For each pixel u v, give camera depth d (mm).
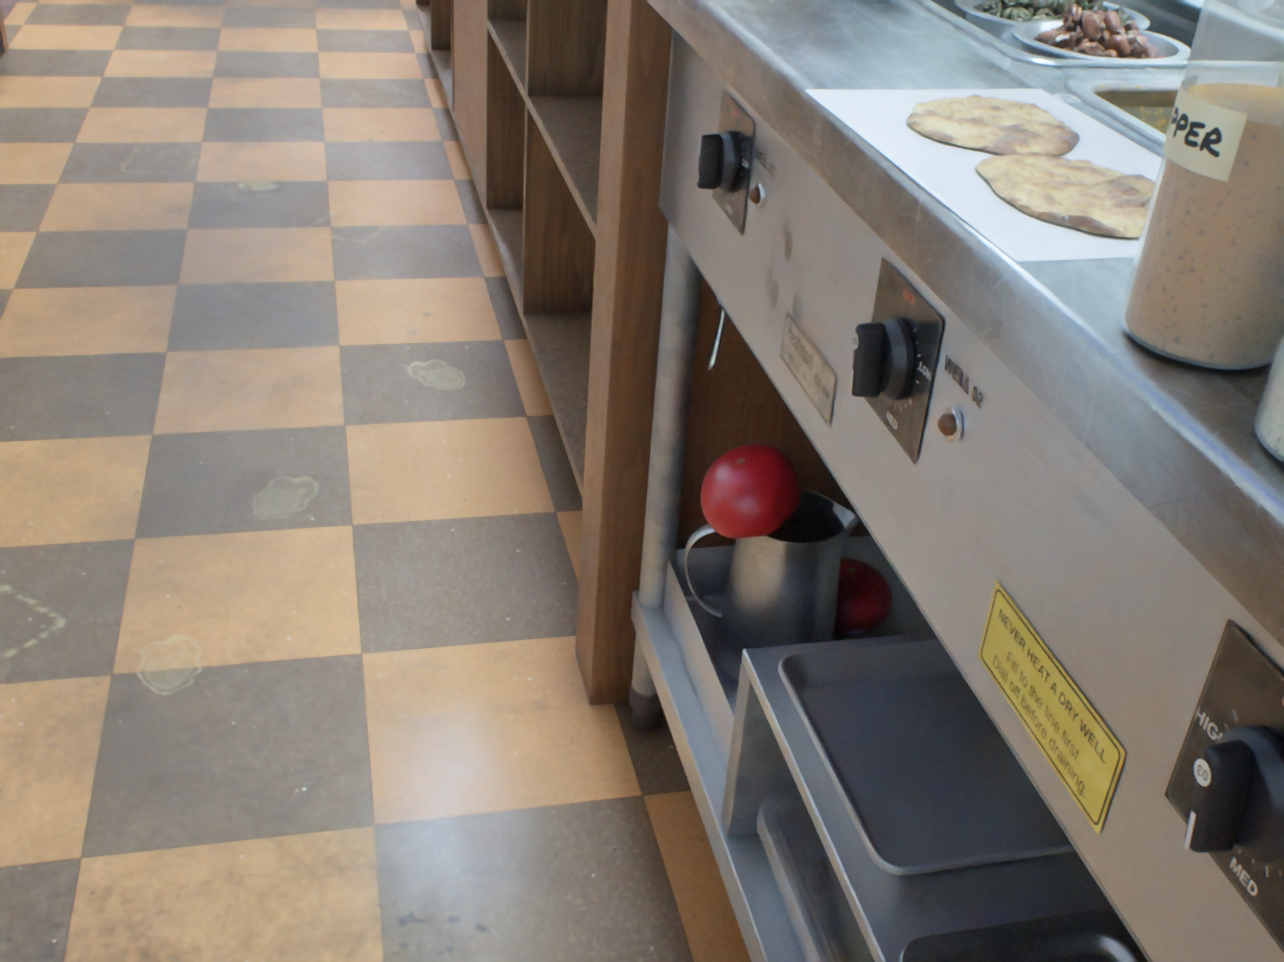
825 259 909
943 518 755
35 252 2782
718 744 1344
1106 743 603
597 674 1663
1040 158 709
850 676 1136
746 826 1252
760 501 1307
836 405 905
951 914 930
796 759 1053
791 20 973
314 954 1343
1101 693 606
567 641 1796
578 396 2158
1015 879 961
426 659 1745
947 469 746
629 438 1494
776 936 1161
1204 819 493
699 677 1402
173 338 2484
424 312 2654
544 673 1736
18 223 2909
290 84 3944
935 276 656
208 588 1844
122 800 1502
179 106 3694
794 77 842
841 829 992
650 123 1312
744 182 1069
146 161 3298
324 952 1346
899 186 691
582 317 2417
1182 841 553
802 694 1119
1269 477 440
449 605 1847
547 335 2344
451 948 1360
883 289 815
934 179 681
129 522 1966
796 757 1055
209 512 2003
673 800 1557
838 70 858
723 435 1519
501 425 2286
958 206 648
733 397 1496
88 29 4329
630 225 1363
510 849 1477
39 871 1409
